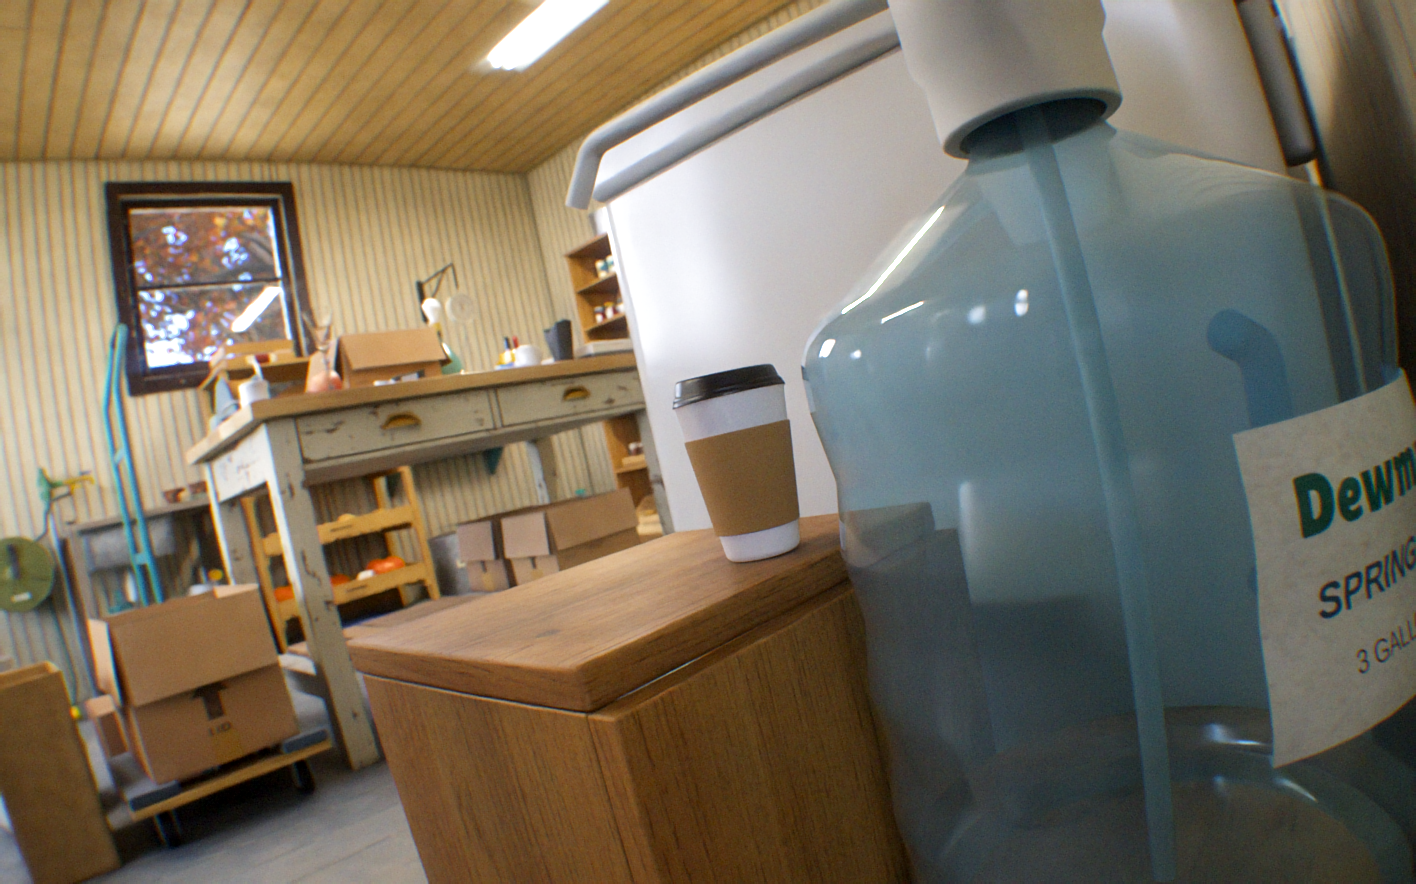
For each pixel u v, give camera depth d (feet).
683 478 2.401
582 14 10.213
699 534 2.061
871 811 1.301
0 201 9.752
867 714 1.331
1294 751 0.606
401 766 1.449
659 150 2.258
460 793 1.287
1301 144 1.607
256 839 4.248
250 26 9.156
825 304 1.976
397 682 1.376
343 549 13.445
